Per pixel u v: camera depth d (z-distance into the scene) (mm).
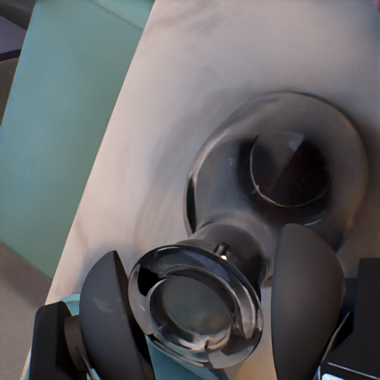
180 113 216
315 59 185
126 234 252
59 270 281
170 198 234
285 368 106
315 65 186
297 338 104
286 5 182
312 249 112
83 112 593
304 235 116
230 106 206
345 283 115
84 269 273
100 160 241
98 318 112
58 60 580
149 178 234
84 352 120
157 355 204
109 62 555
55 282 287
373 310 98
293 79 191
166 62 209
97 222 257
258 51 193
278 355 105
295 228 118
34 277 1126
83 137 607
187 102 212
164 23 203
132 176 237
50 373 101
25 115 630
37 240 706
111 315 110
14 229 717
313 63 186
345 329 109
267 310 236
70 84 586
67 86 588
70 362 120
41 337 113
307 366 107
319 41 182
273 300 105
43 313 121
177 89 212
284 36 187
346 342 92
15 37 1000
